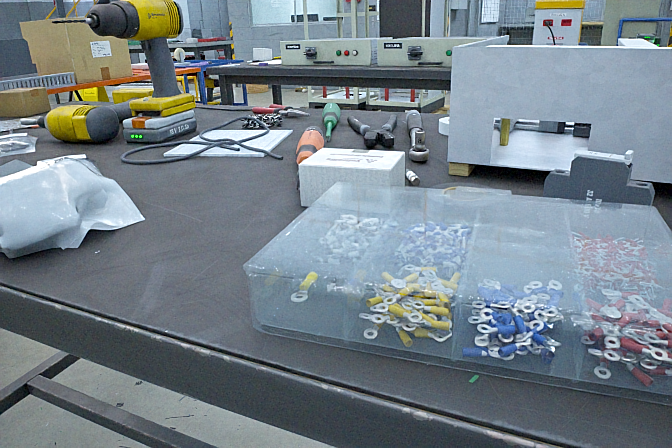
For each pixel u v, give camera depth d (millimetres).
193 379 307
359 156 514
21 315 372
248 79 2939
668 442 213
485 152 561
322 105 5279
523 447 221
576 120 506
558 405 238
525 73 512
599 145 505
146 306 338
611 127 494
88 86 2389
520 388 251
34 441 1313
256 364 280
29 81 2260
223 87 3038
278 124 905
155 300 346
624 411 232
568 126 718
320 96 5477
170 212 509
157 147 790
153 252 420
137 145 810
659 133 476
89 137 816
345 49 2672
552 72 500
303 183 501
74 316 339
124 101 960
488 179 574
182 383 314
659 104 467
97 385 1525
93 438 1322
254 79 2918
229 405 301
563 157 579
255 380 282
